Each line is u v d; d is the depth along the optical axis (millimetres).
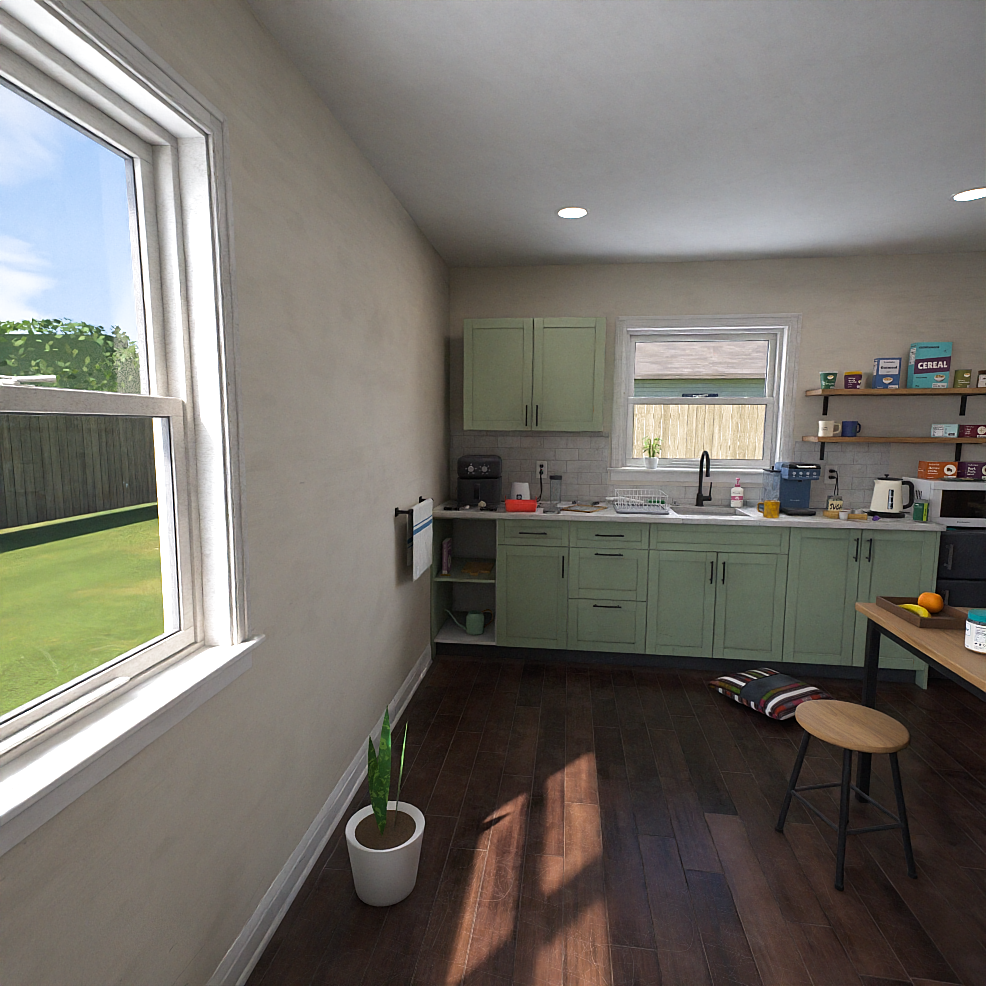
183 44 1304
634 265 3913
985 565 3357
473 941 1719
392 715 2905
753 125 2141
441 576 3725
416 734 2832
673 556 3485
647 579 3539
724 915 1823
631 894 1894
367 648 2557
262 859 1716
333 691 2196
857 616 3405
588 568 3559
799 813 2300
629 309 3948
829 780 2516
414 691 3269
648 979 1614
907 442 3615
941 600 2190
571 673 3538
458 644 3779
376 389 2593
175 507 1417
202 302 1423
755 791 2429
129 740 1163
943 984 1629
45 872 1007
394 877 1819
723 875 1980
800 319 3821
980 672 1697
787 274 3814
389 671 2885
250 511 1594
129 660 1280
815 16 1589
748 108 2029
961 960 1701
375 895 1825
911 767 2628
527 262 3910
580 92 1931
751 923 1797
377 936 1734
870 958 1696
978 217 3095
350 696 2370
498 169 2503
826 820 2002
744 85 1895
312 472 1969
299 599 1897
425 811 2277
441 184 2663
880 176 2580
